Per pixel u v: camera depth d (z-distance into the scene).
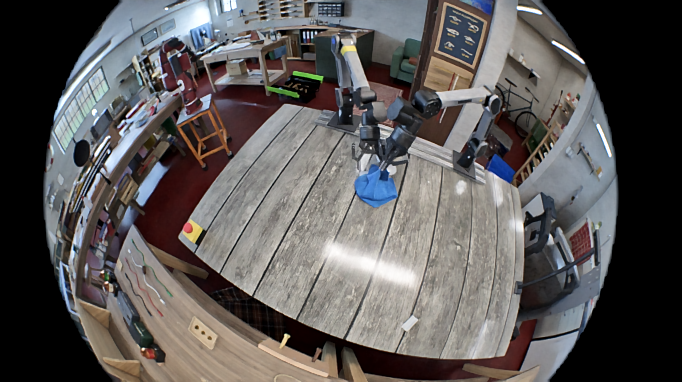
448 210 0.678
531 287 0.581
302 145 0.853
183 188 1.662
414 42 2.196
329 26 2.452
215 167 1.794
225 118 2.260
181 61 0.898
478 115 1.035
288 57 3.322
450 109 1.177
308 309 0.510
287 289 0.542
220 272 0.557
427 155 0.806
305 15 2.448
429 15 0.884
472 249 0.587
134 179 1.333
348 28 2.359
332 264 0.586
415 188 0.732
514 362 0.548
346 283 0.554
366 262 0.588
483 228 0.628
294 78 2.367
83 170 1.014
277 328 1.052
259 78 2.486
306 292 0.539
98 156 0.691
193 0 1.562
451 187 0.735
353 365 0.631
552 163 0.787
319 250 0.611
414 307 0.500
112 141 1.066
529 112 1.797
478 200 0.700
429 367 0.832
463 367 0.748
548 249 0.495
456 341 0.408
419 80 1.476
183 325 0.401
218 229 0.641
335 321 0.490
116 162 0.894
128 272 0.455
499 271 0.522
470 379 0.489
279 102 2.377
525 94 1.757
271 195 0.718
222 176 0.770
